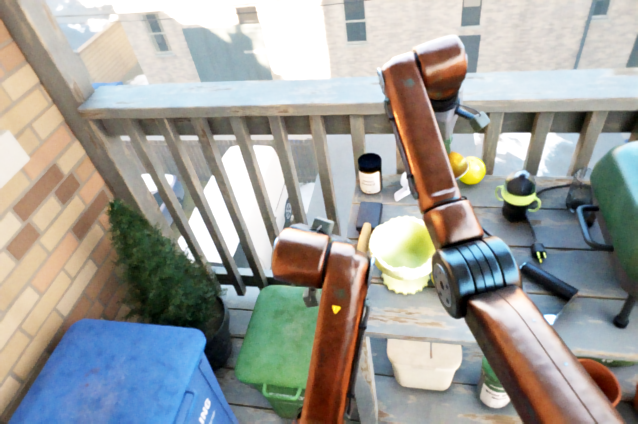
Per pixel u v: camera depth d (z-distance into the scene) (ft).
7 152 3.837
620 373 4.536
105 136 4.792
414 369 4.328
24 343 4.236
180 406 3.673
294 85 4.132
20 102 4.113
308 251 1.929
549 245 3.381
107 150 4.834
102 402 3.709
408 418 4.489
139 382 3.795
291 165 4.577
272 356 4.452
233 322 6.500
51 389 3.856
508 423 4.337
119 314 5.563
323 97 3.909
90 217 5.032
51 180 4.480
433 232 2.150
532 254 3.342
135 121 4.580
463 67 2.282
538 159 3.985
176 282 4.936
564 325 2.910
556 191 3.773
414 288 3.231
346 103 3.799
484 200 3.806
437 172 2.179
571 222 3.513
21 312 4.187
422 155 2.205
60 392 3.824
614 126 3.763
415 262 3.232
